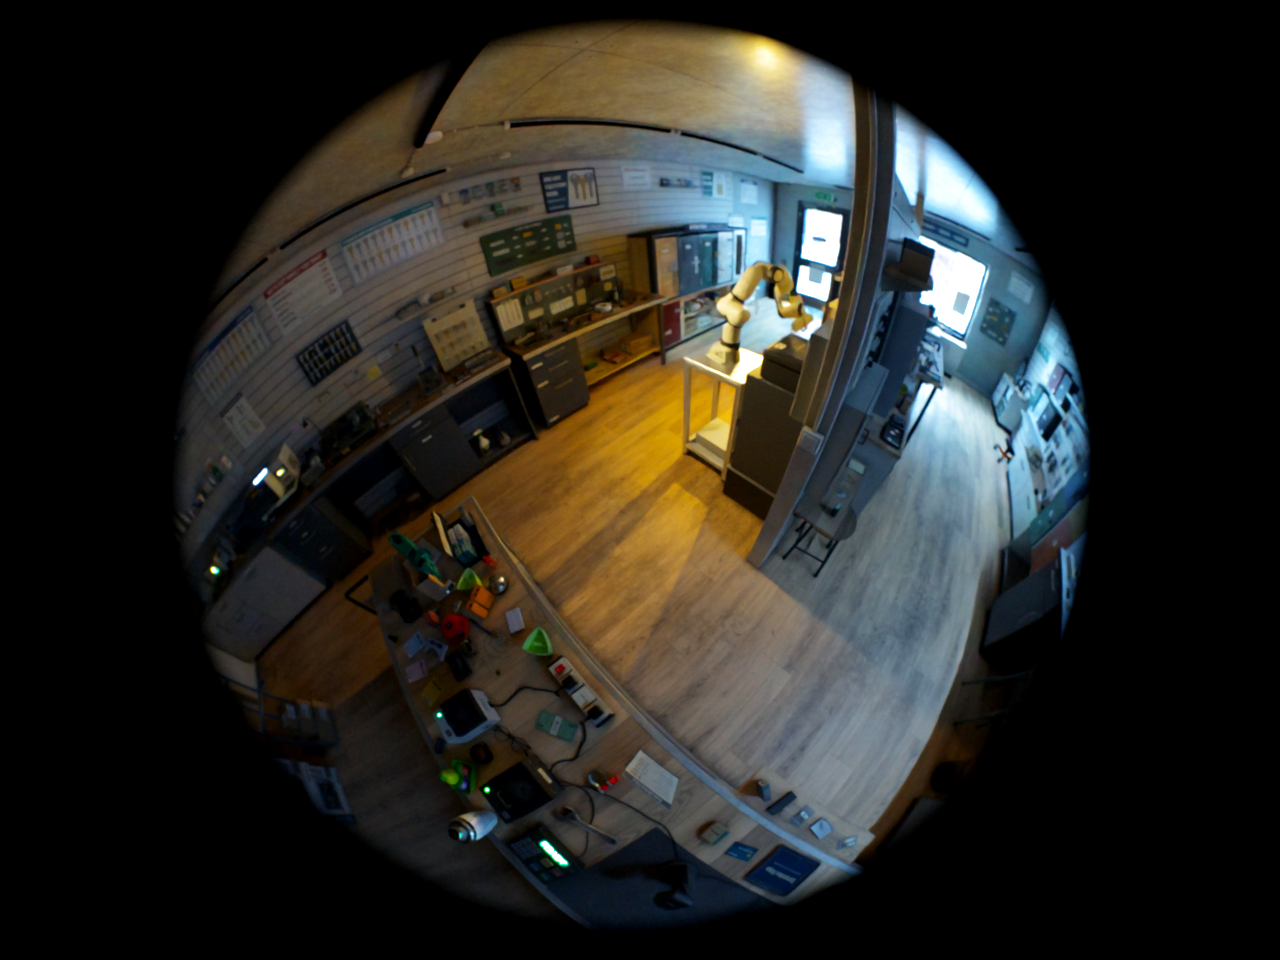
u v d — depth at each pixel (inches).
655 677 57.33
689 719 50.29
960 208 35.94
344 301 55.01
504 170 61.91
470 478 102.01
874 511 75.85
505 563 43.93
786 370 50.19
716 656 58.74
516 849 15.87
